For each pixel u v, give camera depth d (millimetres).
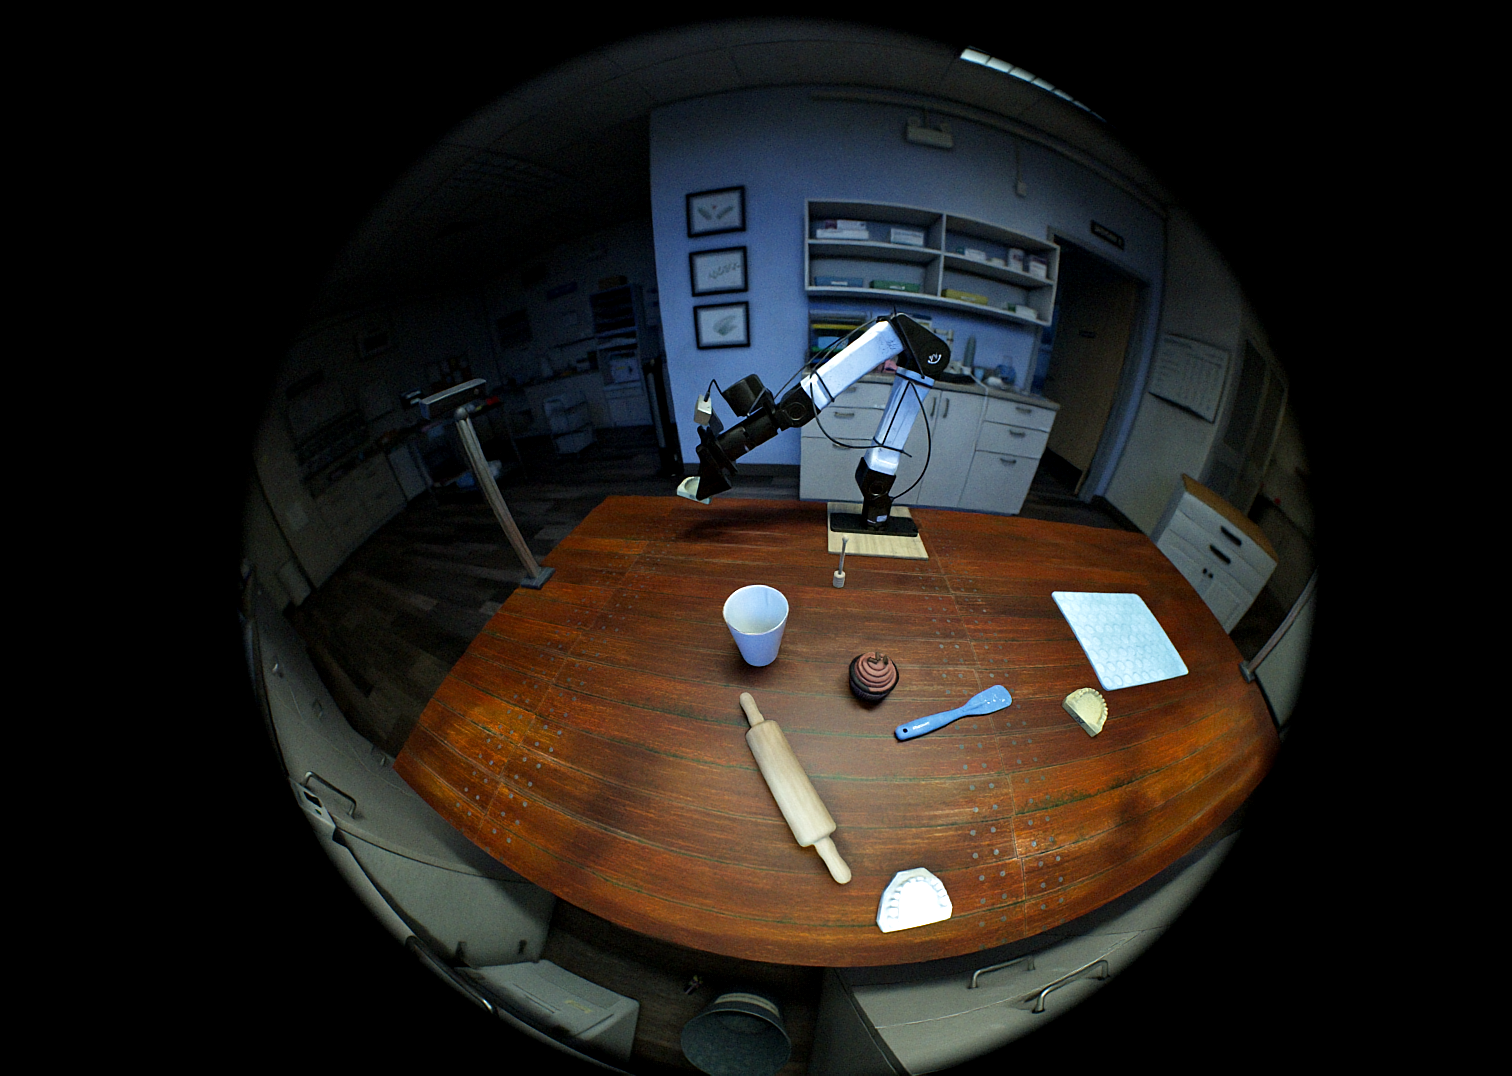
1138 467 1761
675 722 367
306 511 1199
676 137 1039
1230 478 1007
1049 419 1488
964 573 577
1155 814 169
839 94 751
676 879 223
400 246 957
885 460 572
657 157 1140
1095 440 2071
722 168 1221
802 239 1525
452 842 364
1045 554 617
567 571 605
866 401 1641
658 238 1552
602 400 4003
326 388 1260
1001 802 261
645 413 4099
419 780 233
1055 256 1061
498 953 223
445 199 812
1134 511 1844
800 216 1425
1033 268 1194
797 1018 293
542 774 293
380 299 1544
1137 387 1556
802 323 1882
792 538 682
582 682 405
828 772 317
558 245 2973
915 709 372
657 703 387
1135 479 1809
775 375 2131
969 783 287
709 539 685
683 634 481
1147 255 838
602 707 377
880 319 454
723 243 1575
